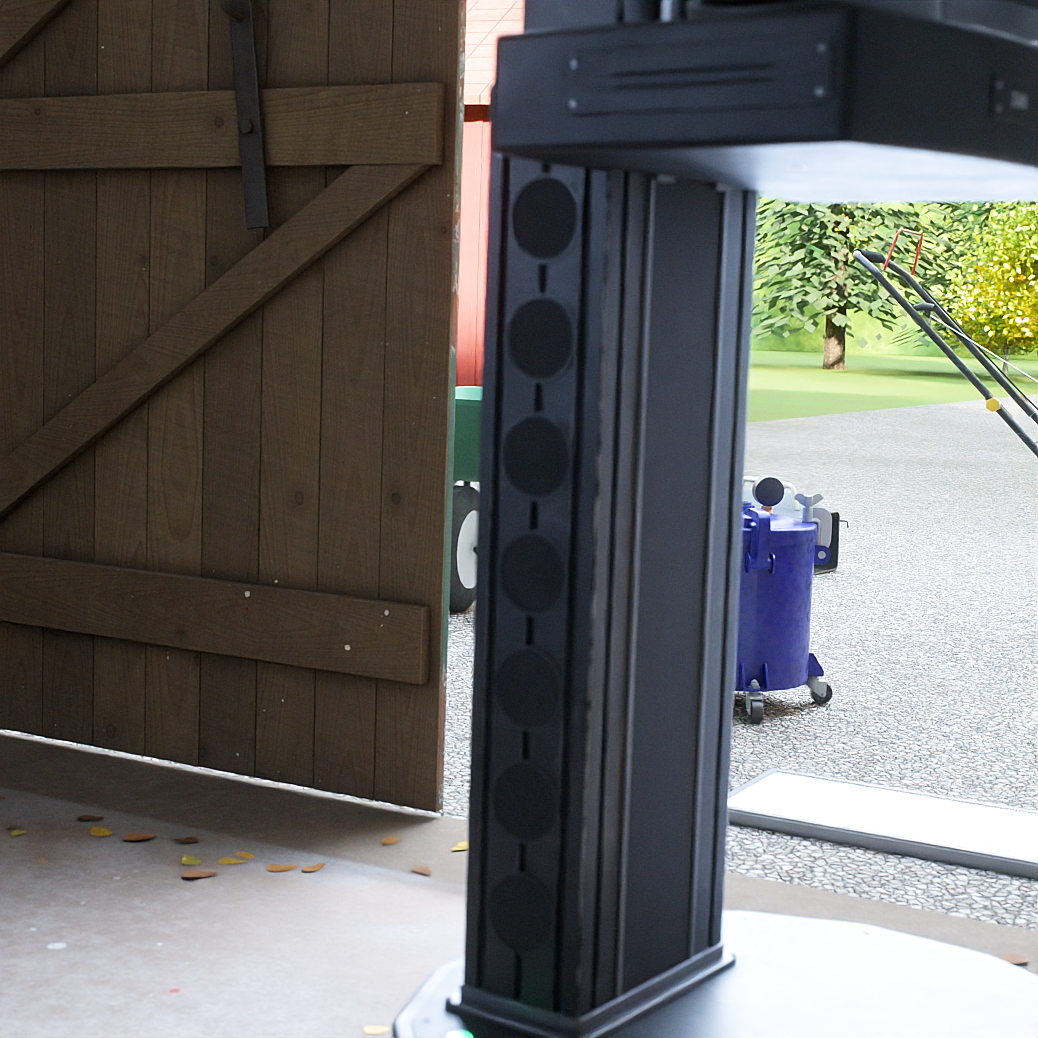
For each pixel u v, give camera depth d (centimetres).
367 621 279.5
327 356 282.5
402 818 280.1
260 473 291.2
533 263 130.8
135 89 296.9
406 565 278.5
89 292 305.5
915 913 242.9
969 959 154.5
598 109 112.6
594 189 127.2
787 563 357.9
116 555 307.4
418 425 275.2
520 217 131.2
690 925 146.3
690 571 140.9
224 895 240.7
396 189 271.7
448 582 277.0
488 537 135.1
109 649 310.0
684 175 129.6
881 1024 139.4
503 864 136.5
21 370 314.6
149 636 301.6
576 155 116.5
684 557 140.0
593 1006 135.7
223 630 293.7
